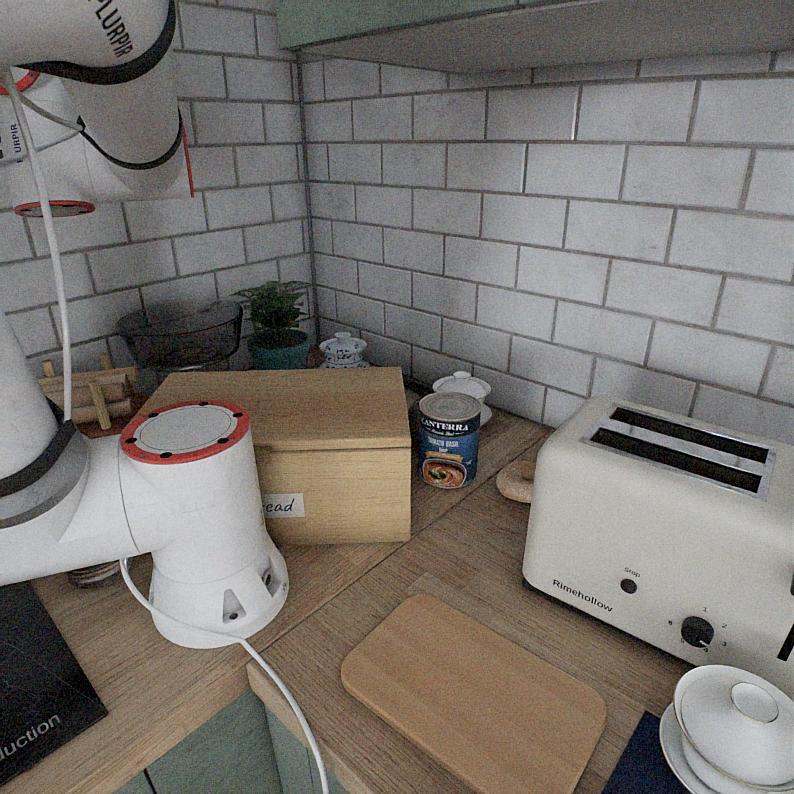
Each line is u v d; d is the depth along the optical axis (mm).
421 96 866
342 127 1005
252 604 529
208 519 477
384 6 477
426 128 880
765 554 402
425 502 733
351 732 444
